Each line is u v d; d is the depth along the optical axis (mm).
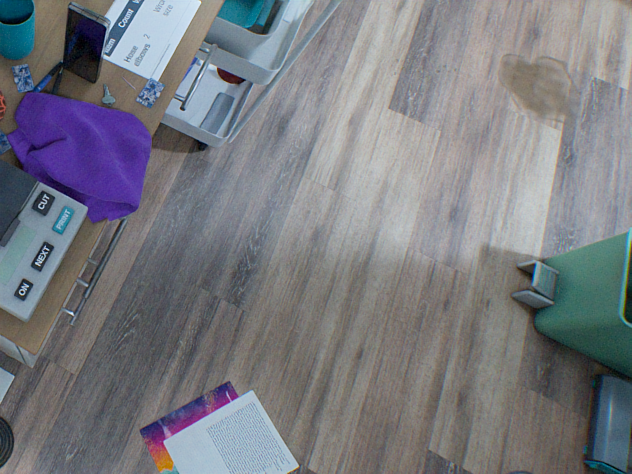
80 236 771
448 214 1675
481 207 1684
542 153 1761
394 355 1505
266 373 1486
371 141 1779
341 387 1471
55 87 862
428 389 1469
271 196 1699
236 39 1272
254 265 1609
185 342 1519
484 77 1881
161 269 1604
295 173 1731
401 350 1511
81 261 756
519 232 1651
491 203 1690
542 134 1790
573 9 2005
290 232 1651
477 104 1837
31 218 734
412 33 1959
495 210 1680
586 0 2022
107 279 1592
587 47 1934
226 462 1396
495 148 1769
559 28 1969
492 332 1531
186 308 1558
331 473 1388
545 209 1682
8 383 1051
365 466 1394
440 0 2022
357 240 1641
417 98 1846
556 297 1504
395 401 1457
